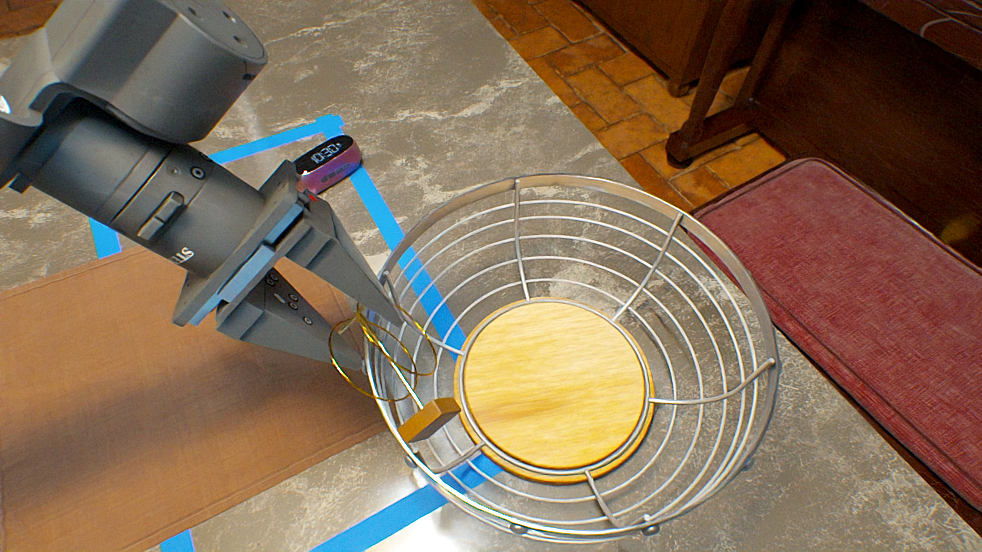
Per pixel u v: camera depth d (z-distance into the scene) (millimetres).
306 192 364
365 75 801
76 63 259
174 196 308
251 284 336
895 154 1413
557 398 516
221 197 325
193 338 570
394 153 716
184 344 567
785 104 1615
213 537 471
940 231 1408
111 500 487
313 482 494
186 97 282
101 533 473
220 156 711
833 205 975
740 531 474
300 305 391
